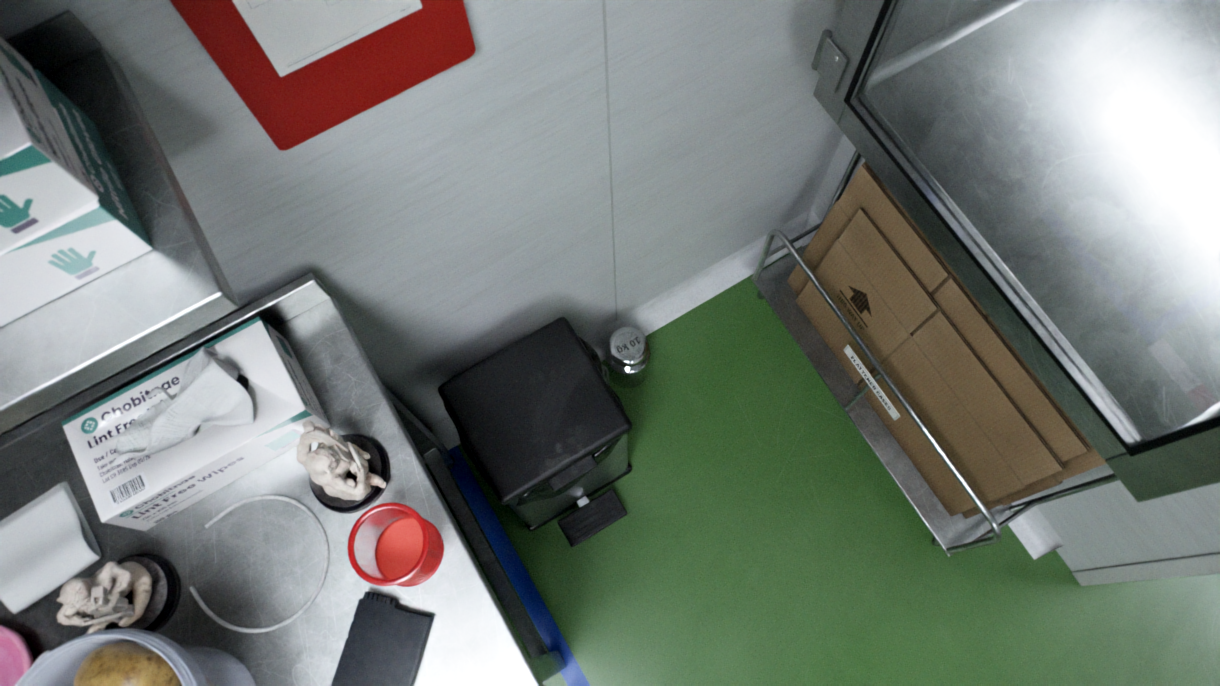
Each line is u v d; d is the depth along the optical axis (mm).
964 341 1514
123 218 594
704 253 1924
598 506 1840
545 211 1338
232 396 982
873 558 1866
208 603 1010
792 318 1951
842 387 1899
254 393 996
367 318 1320
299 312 1116
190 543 1032
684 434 1958
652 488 1921
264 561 1024
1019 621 1820
